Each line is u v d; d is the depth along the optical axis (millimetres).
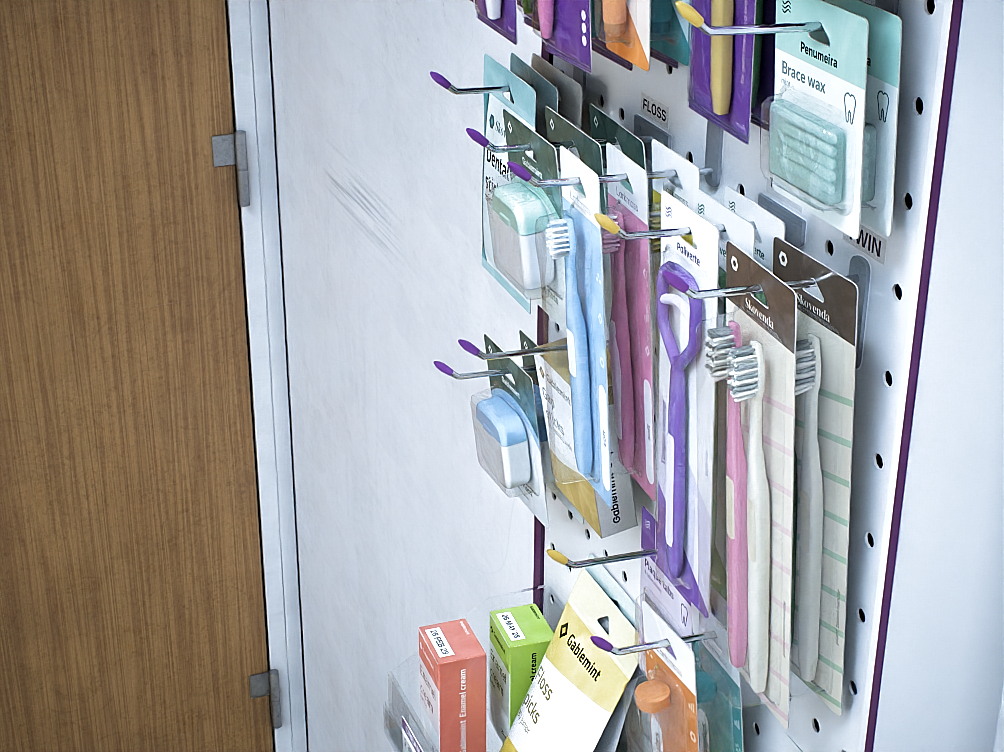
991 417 776
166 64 1970
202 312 2110
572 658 1119
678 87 922
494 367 1127
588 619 1122
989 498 796
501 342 1445
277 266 2122
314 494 2166
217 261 2091
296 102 1945
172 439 2165
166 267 2069
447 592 1701
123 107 1971
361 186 1757
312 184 1937
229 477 2217
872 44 718
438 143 1515
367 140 1713
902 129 736
